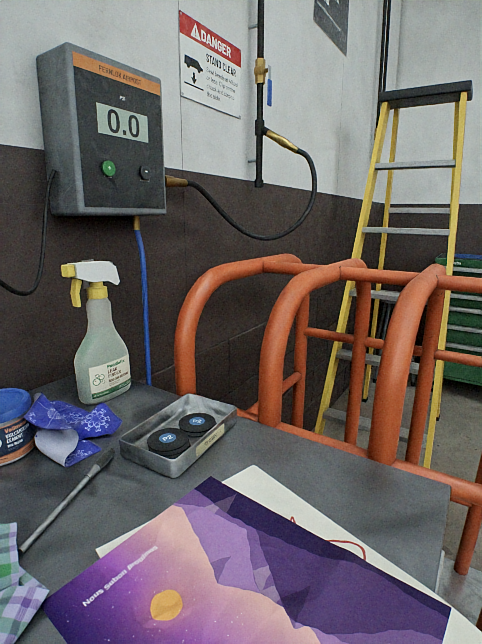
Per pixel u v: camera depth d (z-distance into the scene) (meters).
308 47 1.457
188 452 0.471
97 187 0.660
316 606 0.297
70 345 0.769
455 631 0.279
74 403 0.642
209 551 0.353
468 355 1.109
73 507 0.407
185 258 1.035
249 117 1.187
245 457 0.500
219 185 1.110
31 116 0.632
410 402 2.508
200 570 0.333
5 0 0.563
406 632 0.277
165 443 0.510
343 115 1.883
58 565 0.335
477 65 2.415
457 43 2.445
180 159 0.957
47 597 0.304
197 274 1.086
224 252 1.183
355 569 0.332
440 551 0.352
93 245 0.780
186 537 0.369
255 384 1.487
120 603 0.301
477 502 0.549
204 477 0.460
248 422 0.587
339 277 0.931
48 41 0.632
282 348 0.702
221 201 1.130
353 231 2.299
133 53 0.785
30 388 0.707
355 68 1.938
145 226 0.893
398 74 2.687
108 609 0.296
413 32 2.569
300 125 1.495
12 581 0.314
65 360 0.764
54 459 0.478
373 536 0.371
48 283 0.708
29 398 0.503
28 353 0.694
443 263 2.365
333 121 1.781
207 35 0.963
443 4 2.431
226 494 0.430
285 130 1.397
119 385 0.665
